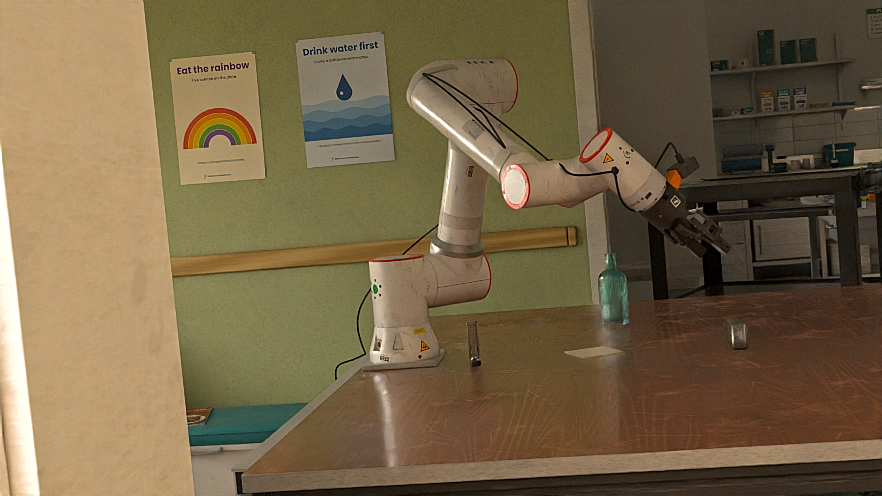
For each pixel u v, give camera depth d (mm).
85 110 349
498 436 1955
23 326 306
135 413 366
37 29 325
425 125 4225
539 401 2195
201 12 4310
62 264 328
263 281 4353
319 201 4301
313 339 4343
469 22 4176
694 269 4950
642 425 1942
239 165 4331
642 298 9265
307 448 1990
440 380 2487
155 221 392
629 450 1794
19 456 307
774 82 9557
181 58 4332
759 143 9307
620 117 4930
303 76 4273
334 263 4295
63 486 320
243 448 3916
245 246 4353
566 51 4136
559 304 4206
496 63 2632
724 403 2046
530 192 2256
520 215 4201
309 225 4313
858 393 2032
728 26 9574
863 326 2679
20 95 313
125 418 359
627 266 4978
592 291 4174
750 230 9368
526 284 4217
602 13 4909
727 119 9540
